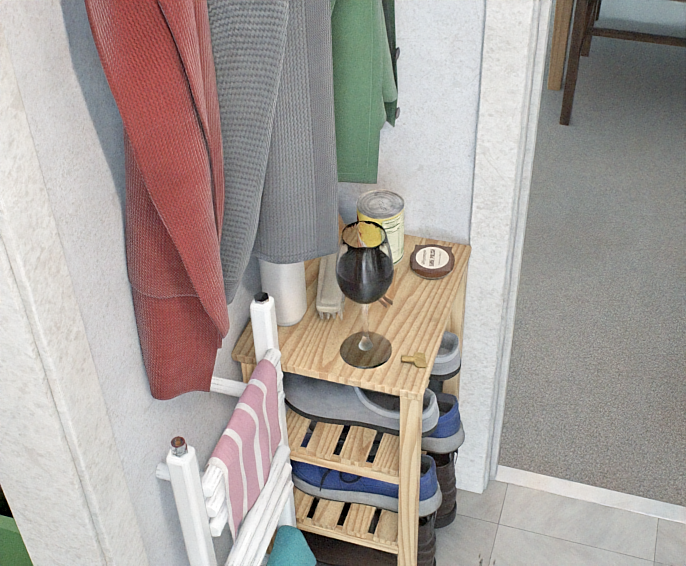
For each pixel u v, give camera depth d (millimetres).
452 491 1940
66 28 934
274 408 1427
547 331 2453
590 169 2938
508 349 1872
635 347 2405
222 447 1284
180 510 1248
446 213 1675
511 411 2270
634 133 3067
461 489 2116
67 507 1154
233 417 1322
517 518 2059
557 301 2530
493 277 1715
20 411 1053
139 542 1283
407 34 1484
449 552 2005
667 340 2419
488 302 1755
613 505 2072
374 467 1588
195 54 910
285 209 1247
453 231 1695
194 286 1040
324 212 1279
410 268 1642
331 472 1745
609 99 3212
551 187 2879
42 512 1179
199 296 1049
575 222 2759
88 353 1060
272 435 1446
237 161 1147
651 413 2253
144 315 1145
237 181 1164
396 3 1457
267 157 1157
